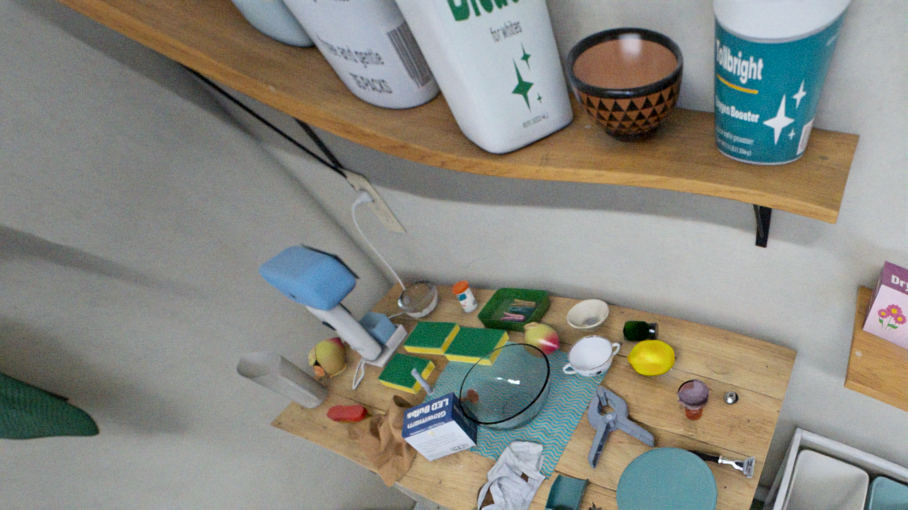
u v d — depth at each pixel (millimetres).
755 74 322
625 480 632
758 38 306
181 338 779
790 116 348
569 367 850
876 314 553
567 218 710
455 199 725
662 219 660
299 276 669
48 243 689
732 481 746
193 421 816
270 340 873
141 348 753
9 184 669
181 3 514
